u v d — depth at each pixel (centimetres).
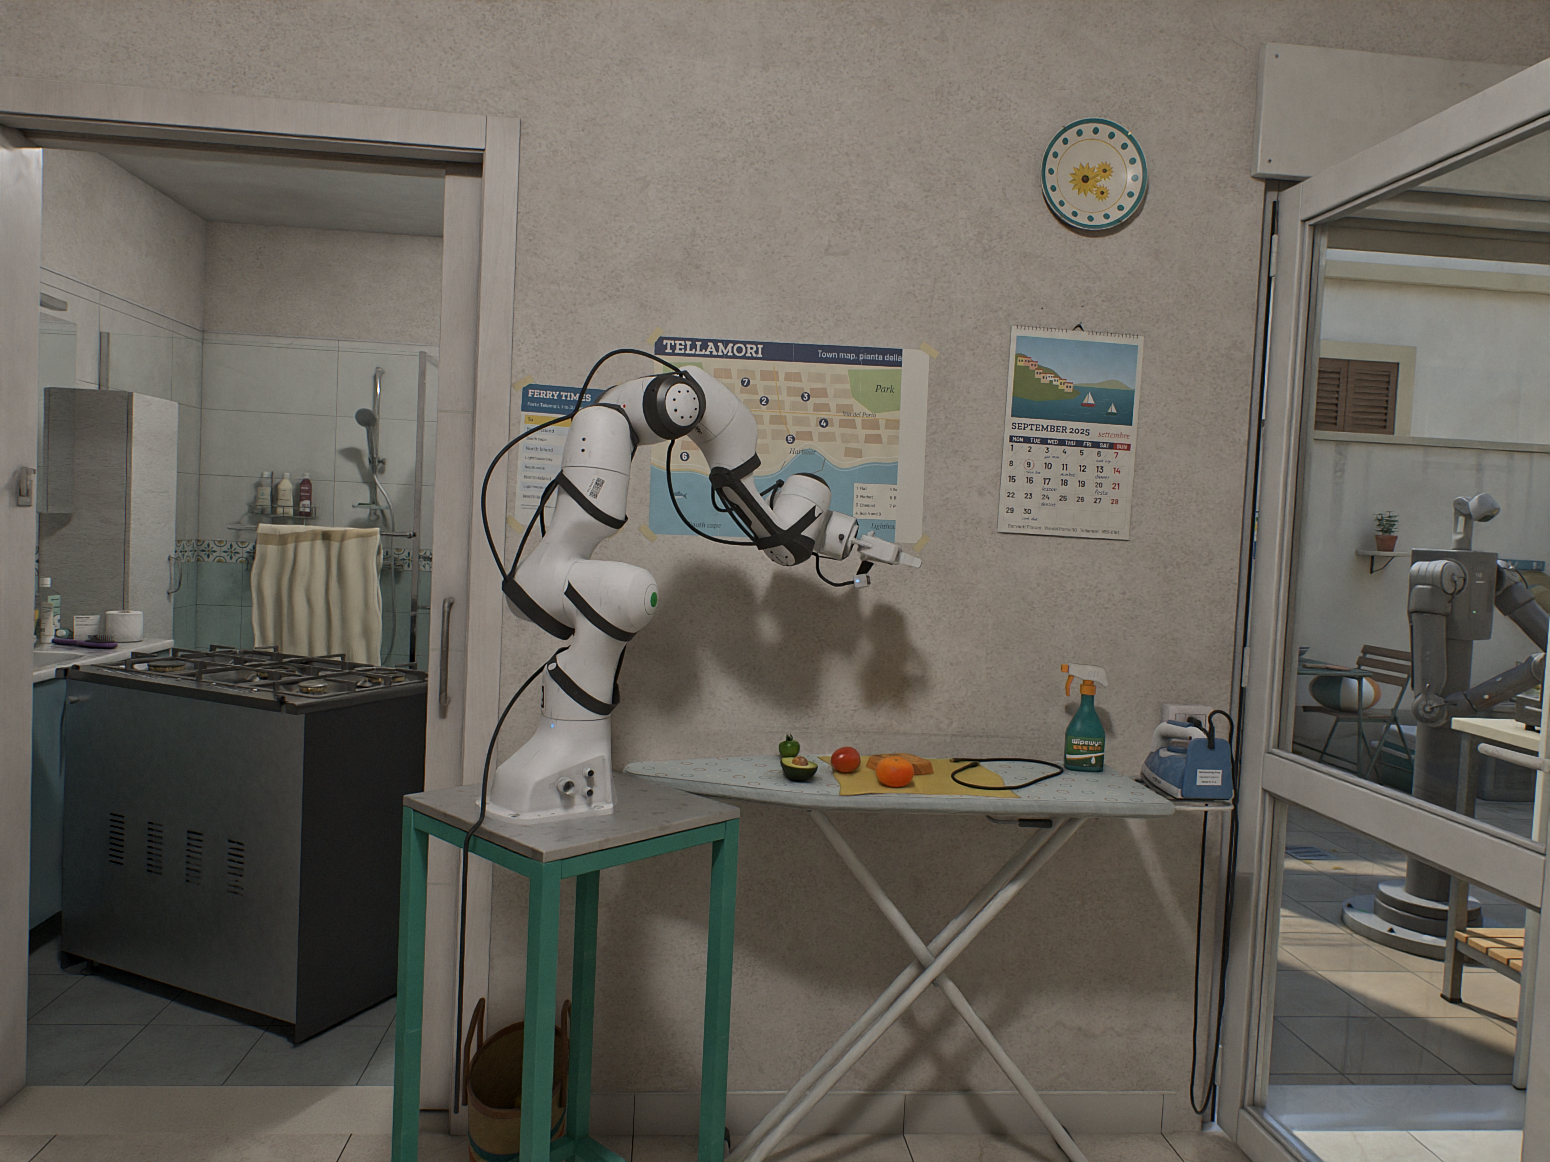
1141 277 241.6
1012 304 239.3
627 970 238.8
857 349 236.5
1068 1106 248.5
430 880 242.1
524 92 227.8
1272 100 239.0
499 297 228.3
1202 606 246.6
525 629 233.2
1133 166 238.4
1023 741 244.4
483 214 227.2
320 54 223.8
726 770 216.2
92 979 303.3
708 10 230.3
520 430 231.0
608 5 228.4
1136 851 248.0
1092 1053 249.5
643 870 238.1
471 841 160.9
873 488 238.3
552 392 231.2
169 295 465.7
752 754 239.0
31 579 241.3
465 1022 235.1
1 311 226.5
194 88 221.9
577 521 169.5
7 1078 240.5
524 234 229.2
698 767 217.7
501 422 229.6
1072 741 231.1
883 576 239.7
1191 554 245.8
